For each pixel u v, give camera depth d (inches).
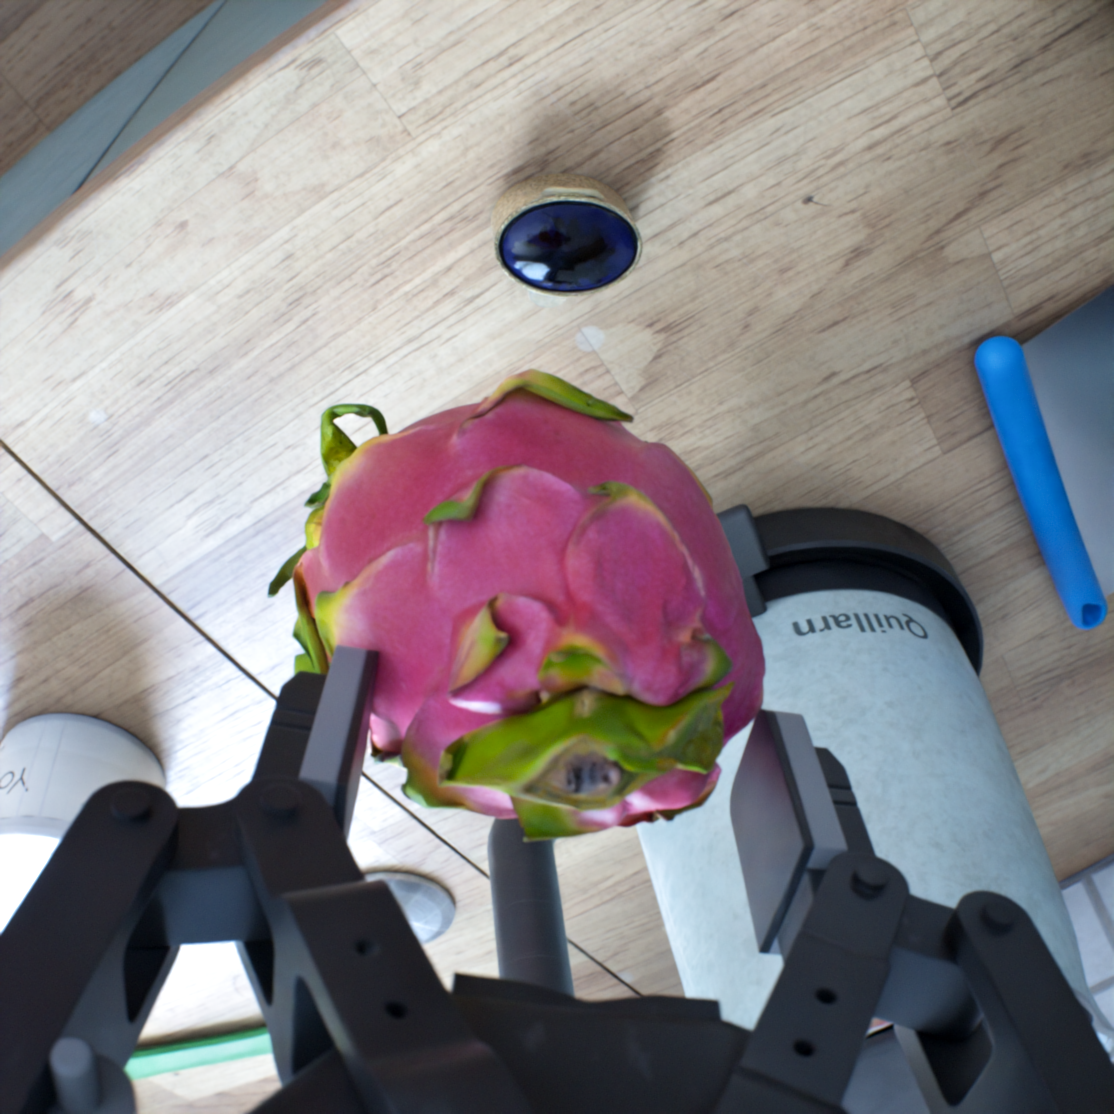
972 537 17.86
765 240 14.27
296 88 12.34
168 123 13.10
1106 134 13.60
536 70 12.57
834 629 15.63
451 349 14.79
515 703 6.31
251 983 5.51
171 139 12.51
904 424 16.32
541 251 13.05
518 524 6.59
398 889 21.50
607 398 15.52
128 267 13.45
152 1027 24.83
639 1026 4.69
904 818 13.25
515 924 14.13
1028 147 13.68
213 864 5.27
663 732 5.86
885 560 17.07
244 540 16.30
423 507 7.09
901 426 16.33
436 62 12.37
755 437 16.19
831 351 15.42
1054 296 15.16
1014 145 13.65
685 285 14.57
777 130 13.32
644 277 14.44
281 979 4.91
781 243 14.31
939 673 15.37
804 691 14.94
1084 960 23.49
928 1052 5.68
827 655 15.28
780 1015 4.56
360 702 6.47
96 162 21.53
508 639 6.13
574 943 24.08
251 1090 27.27
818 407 15.98
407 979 4.40
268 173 12.96
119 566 16.32
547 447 7.11
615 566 6.32
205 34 28.92
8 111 43.96
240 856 5.37
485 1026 4.54
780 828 6.49
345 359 14.69
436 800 6.93
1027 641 19.59
